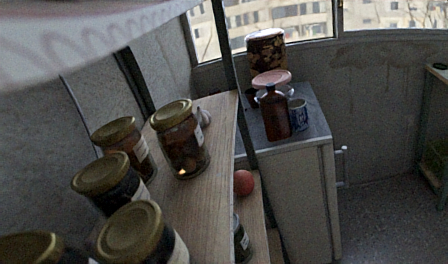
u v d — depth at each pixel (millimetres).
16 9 98
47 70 98
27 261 202
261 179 1006
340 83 1500
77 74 419
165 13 223
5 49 88
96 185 277
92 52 122
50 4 143
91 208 399
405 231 1764
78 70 423
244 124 836
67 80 398
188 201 434
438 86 1695
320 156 1063
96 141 358
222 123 607
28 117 332
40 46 99
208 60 1216
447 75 1416
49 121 355
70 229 350
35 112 341
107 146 369
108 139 361
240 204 847
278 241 1148
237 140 1005
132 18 164
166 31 847
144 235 227
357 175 2025
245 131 854
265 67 1124
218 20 588
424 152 2070
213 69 1206
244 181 825
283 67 1178
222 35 622
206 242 377
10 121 314
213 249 369
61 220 340
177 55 969
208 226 398
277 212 1177
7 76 86
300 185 1115
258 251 729
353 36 1341
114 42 141
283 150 976
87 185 279
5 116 311
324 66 1401
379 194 1989
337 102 1578
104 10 139
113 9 147
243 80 1308
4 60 87
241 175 826
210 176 477
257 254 722
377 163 2004
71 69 109
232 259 371
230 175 483
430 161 1905
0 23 90
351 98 1587
